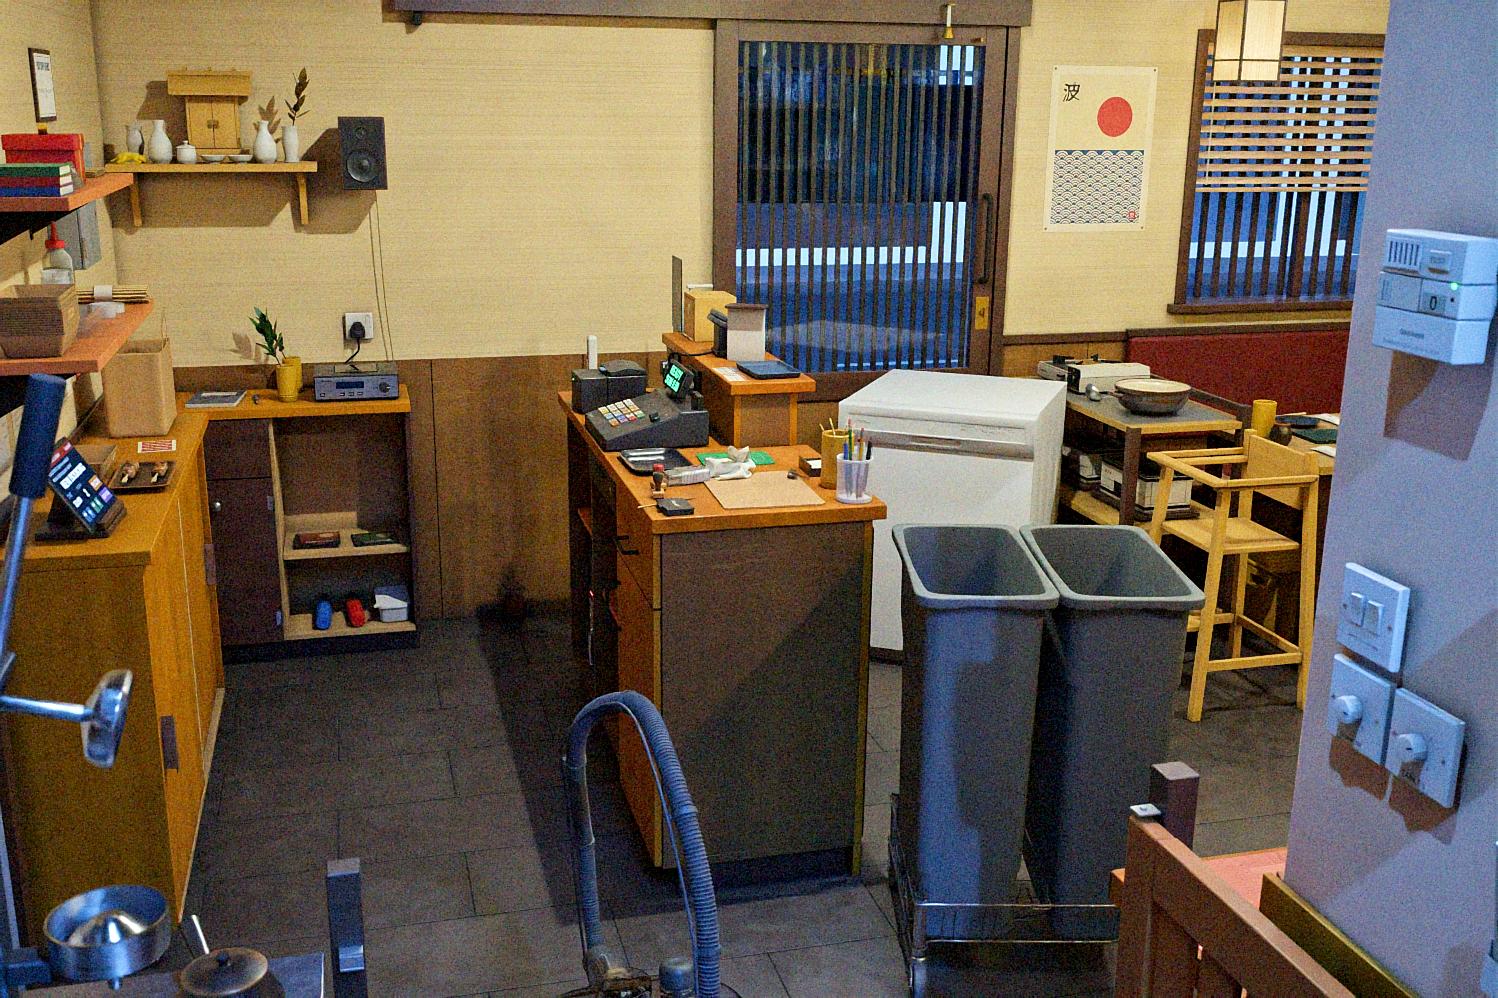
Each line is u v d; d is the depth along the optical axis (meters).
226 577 4.618
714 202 5.012
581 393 4.120
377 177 4.550
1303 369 5.768
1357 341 1.496
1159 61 5.332
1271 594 5.042
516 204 4.877
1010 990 3.052
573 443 4.485
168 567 3.274
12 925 2.896
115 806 2.984
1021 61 5.197
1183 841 1.842
